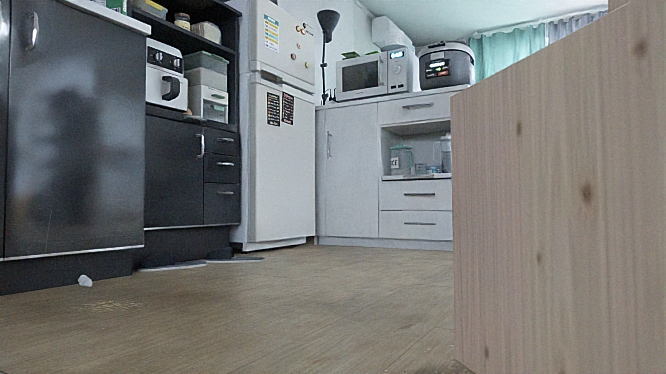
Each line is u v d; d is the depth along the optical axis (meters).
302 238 2.477
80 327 0.839
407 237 2.276
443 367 0.623
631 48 0.360
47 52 1.195
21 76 1.137
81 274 1.324
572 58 0.424
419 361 0.647
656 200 0.337
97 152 1.312
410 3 4.300
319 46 3.593
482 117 0.584
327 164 2.547
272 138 2.151
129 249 1.467
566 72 0.432
